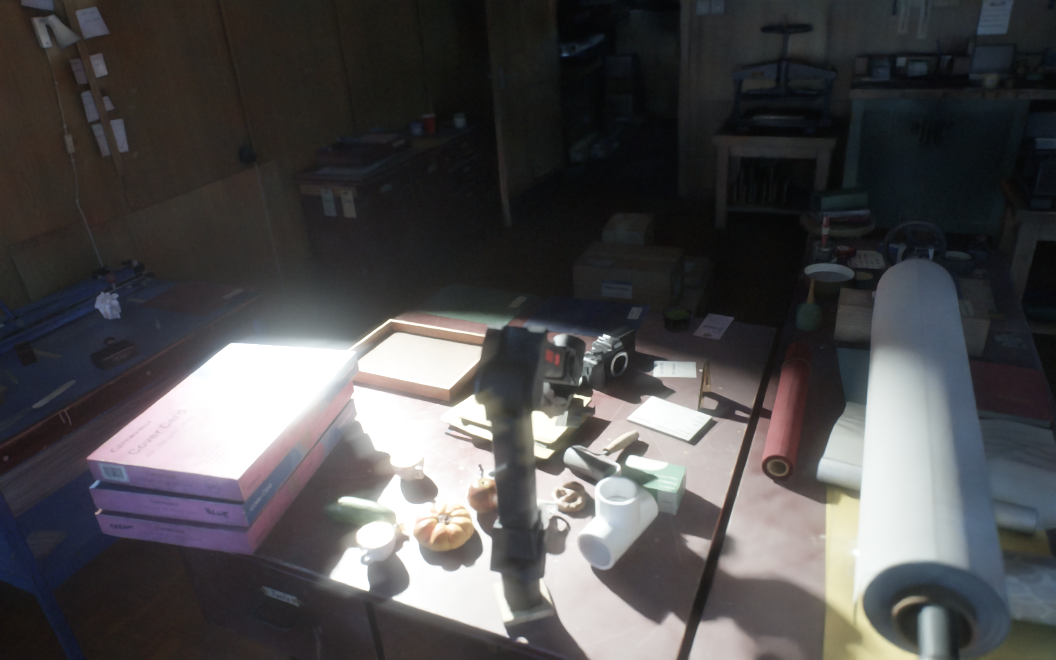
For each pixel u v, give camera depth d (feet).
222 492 4.082
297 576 4.162
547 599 3.727
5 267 8.282
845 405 5.037
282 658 6.563
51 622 6.237
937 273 4.768
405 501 4.582
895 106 13.221
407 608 3.843
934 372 3.672
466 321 6.839
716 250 14.625
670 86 26.084
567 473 4.712
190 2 10.065
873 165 13.829
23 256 8.423
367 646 4.328
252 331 11.732
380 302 12.766
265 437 4.340
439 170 13.852
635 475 4.383
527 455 3.365
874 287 6.686
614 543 3.851
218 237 10.983
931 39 14.374
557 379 3.944
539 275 14.148
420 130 14.435
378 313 12.902
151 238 9.946
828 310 6.347
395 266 12.925
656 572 3.898
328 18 12.644
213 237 10.899
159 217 10.036
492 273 14.419
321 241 12.714
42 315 7.488
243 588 4.653
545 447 4.853
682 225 16.094
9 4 7.960
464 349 6.302
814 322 5.987
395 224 12.758
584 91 23.825
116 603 7.303
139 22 9.404
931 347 3.895
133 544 8.080
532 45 16.484
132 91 9.439
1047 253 13.294
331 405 5.069
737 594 3.639
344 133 13.447
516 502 3.471
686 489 4.482
